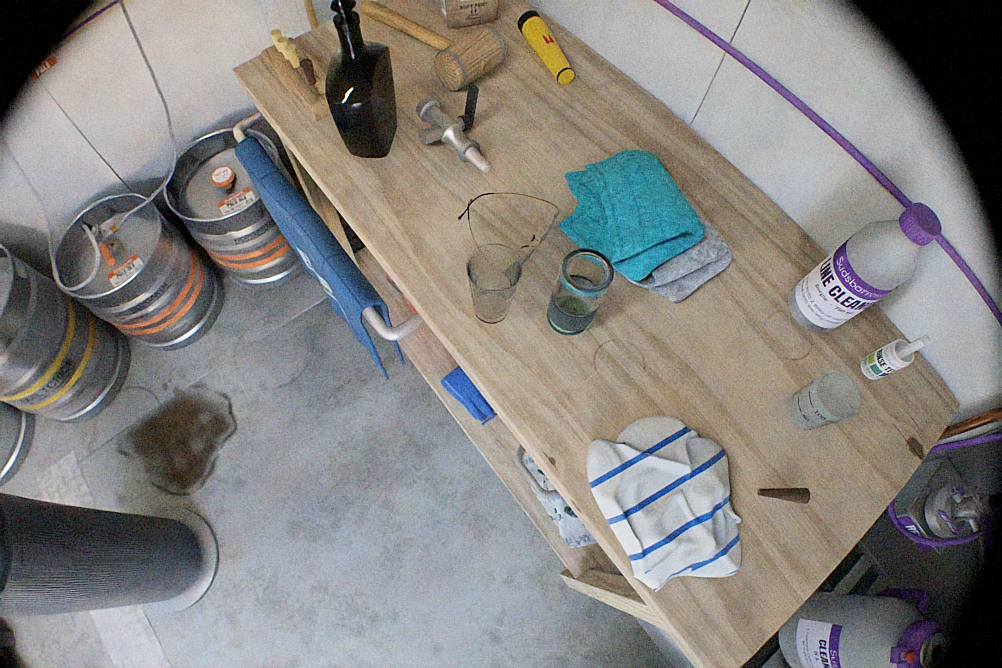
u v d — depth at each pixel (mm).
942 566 737
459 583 1330
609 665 1259
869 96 475
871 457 558
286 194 751
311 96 711
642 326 615
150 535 1111
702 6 582
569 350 604
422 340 1326
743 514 538
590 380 591
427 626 1294
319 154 708
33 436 1454
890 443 563
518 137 718
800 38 502
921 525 602
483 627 1293
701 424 573
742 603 506
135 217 1318
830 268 535
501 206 675
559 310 561
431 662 1264
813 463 556
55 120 1071
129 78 1129
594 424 573
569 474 554
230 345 1564
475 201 678
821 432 569
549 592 1322
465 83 725
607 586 880
